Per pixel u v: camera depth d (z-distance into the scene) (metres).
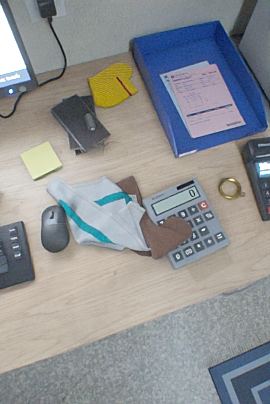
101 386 1.236
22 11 0.646
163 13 0.779
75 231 0.677
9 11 0.473
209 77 0.831
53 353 0.605
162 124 0.777
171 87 0.817
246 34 0.845
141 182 0.731
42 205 0.702
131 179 0.717
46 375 1.240
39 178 0.723
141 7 0.741
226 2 0.808
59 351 0.607
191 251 0.663
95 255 0.670
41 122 0.772
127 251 0.676
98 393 1.227
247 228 0.704
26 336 0.613
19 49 0.544
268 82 0.823
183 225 0.672
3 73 0.580
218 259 0.678
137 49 0.790
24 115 0.777
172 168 0.746
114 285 0.651
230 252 0.684
